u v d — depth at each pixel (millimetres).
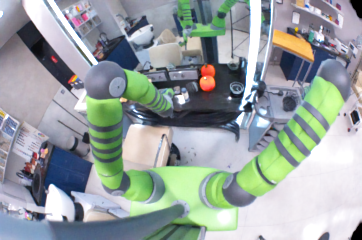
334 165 771
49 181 1178
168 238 313
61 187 1356
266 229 886
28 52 1047
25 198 777
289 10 962
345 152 695
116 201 1602
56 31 736
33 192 1009
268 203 1055
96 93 242
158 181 565
